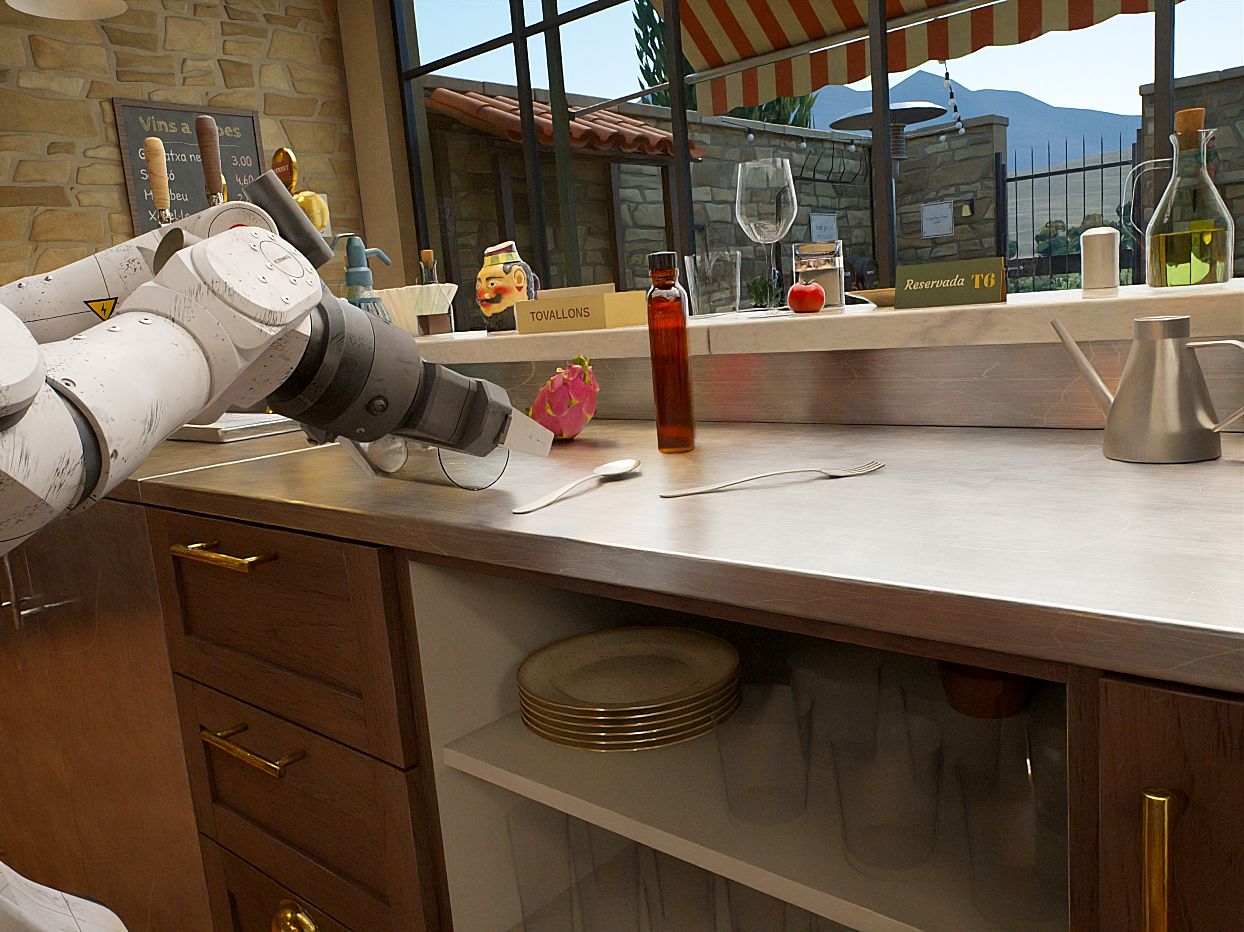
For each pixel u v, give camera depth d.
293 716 1.035
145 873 1.439
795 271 1.576
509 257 1.935
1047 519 0.639
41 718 1.653
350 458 1.225
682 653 0.962
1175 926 0.465
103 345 0.456
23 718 1.727
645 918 0.984
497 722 0.953
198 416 0.614
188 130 4.390
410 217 4.950
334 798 1.023
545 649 0.978
